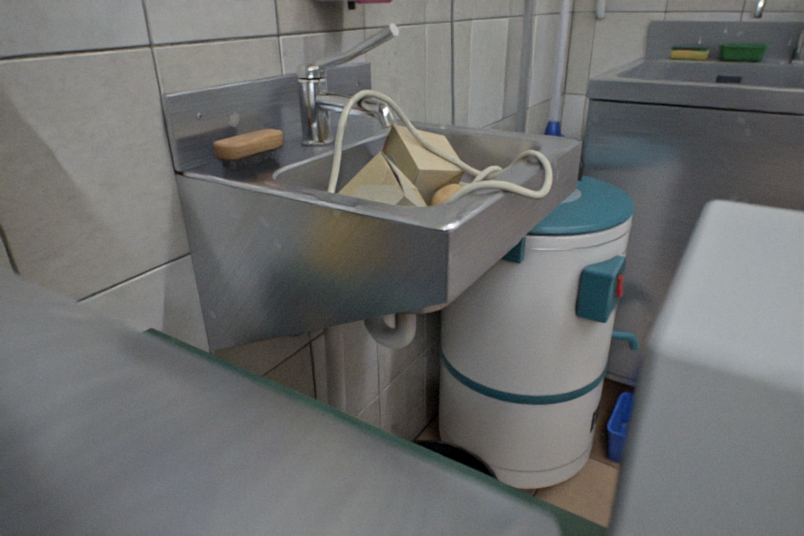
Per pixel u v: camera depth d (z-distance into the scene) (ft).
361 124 2.975
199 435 0.365
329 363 3.093
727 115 3.667
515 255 3.271
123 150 2.002
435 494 0.361
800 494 0.521
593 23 5.724
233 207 2.080
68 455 0.323
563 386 3.707
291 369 3.120
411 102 3.552
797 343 0.527
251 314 2.276
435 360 4.789
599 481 4.348
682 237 4.110
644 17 5.459
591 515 4.063
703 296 0.613
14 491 0.290
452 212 1.726
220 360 1.933
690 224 4.046
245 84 2.347
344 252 1.855
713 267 0.678
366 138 2.671
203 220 2.212
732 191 3.819
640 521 0.632
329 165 2.450
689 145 3.856
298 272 2.019
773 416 0.507
